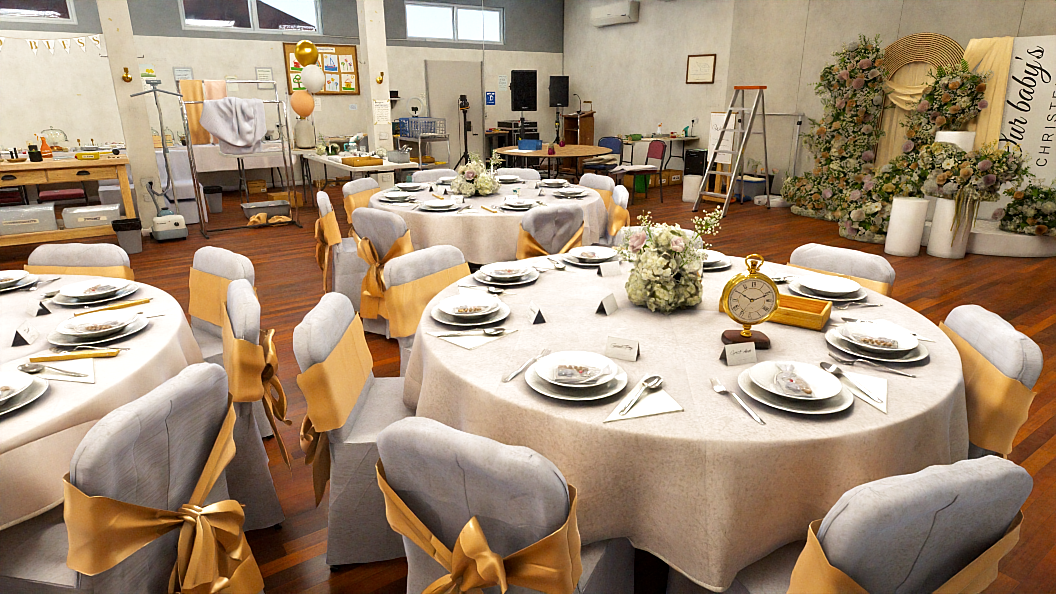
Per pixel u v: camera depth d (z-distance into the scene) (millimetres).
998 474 1040
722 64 9263
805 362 1601
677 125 10190
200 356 1980
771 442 1240
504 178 4797
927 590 1188
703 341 1739
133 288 2183
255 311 1885
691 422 1311
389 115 7582
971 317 1793
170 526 1414
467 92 9361
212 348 2426
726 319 1907
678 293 1936
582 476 1303
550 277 2350
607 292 2170
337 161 6345
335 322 1865
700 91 9685
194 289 2617
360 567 1914
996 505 1093
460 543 1150
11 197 6076
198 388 1414
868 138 6691
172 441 1386
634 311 1980
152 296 2146
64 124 8130
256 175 9623
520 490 1098
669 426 1296
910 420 1329
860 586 1014
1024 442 2583
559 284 2263
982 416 1632
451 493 1225
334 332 1843
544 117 12416
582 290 2193
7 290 2193
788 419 1322
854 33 7580
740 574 1276
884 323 1862
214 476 1526
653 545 1347
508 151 7554
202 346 2446
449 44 10886
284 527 2092
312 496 2253
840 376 1515
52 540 1382
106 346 1720
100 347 1686
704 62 9511
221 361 2391
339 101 10058
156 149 8109
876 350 1608
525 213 3468
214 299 2514
